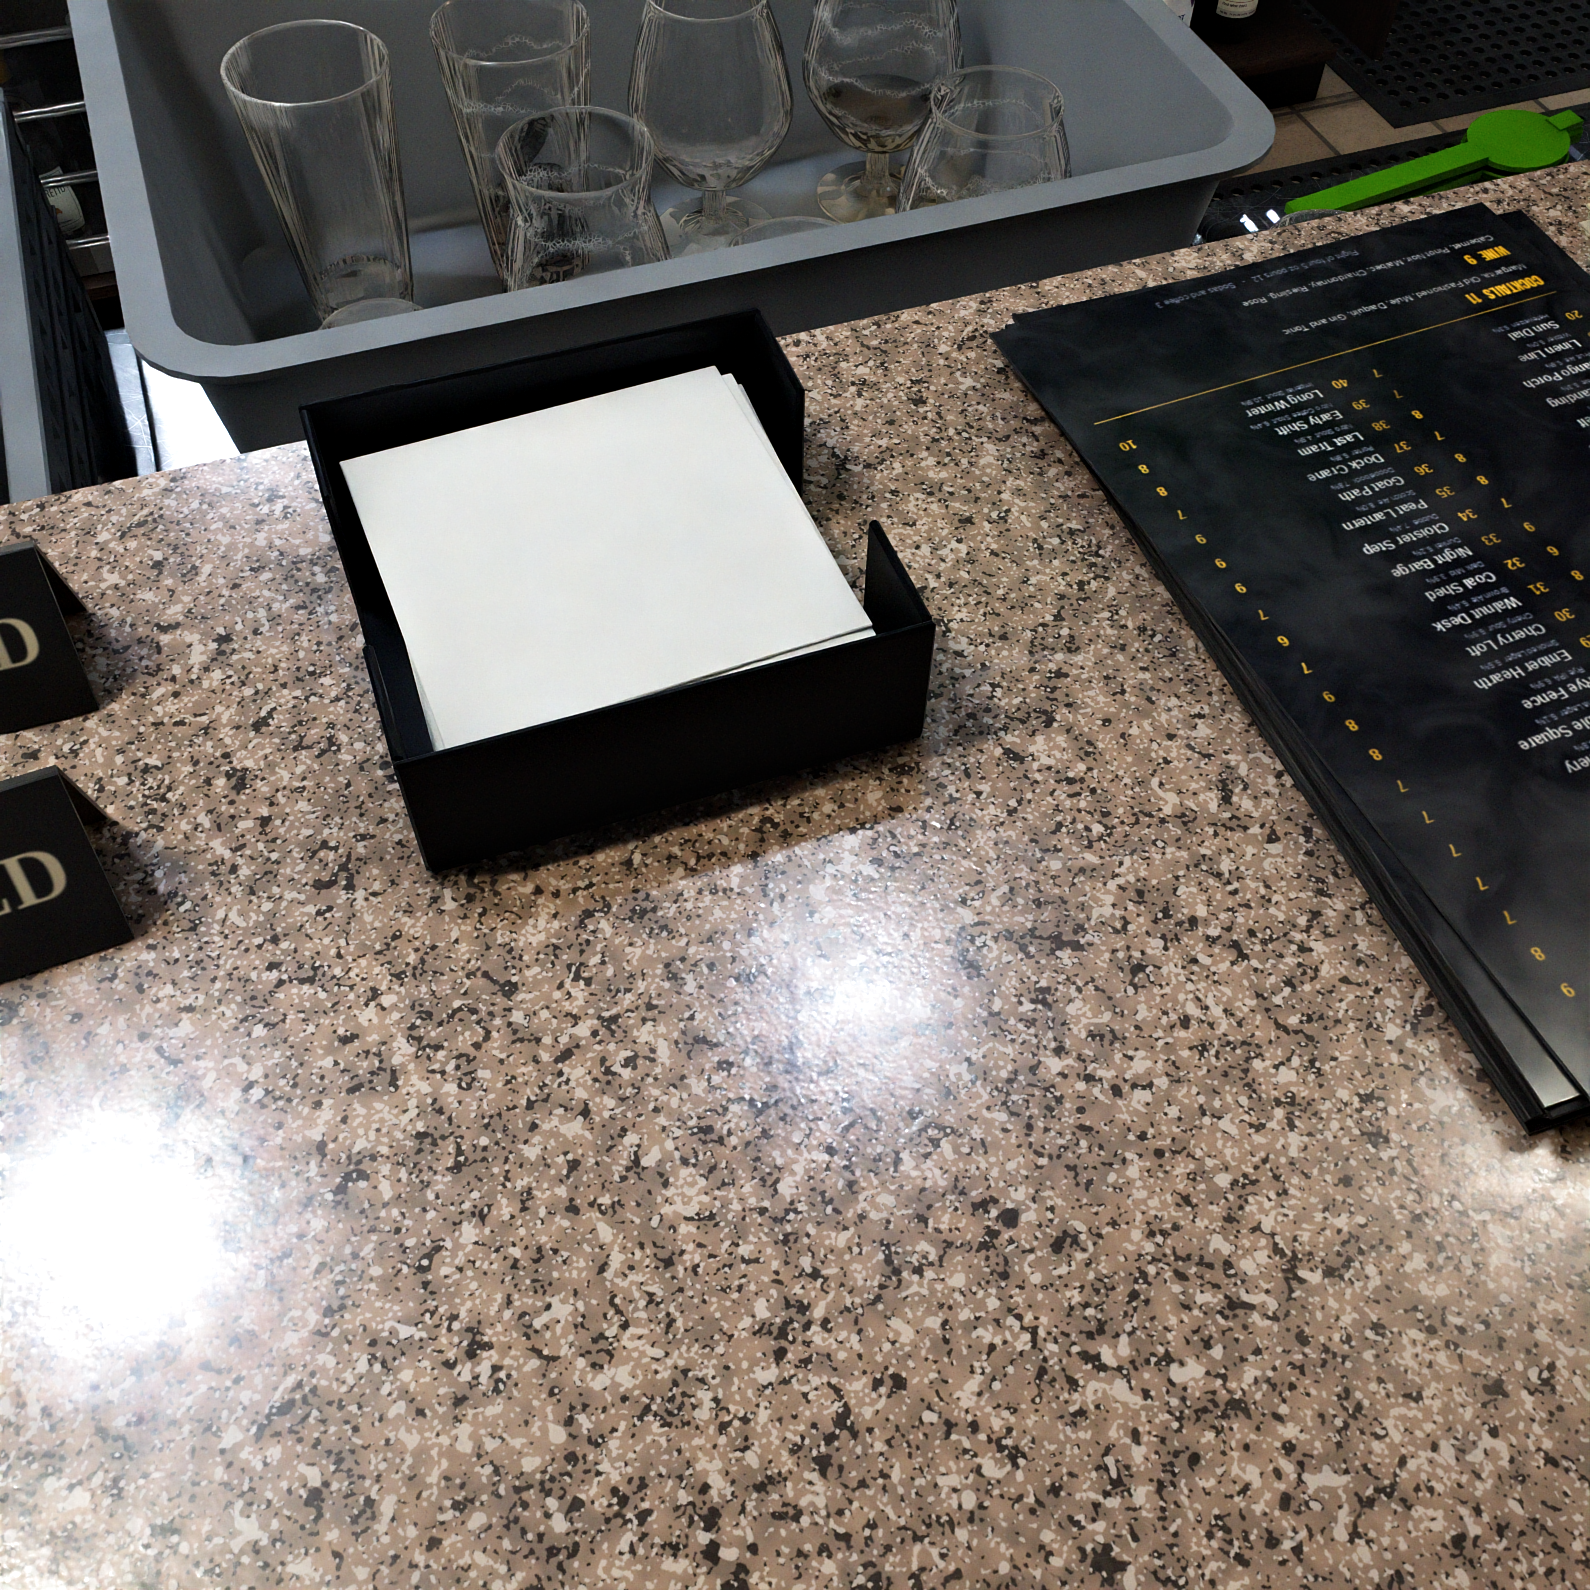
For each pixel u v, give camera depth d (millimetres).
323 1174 386
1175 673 486
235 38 880
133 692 477
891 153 1041
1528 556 498
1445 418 538
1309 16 2831
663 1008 414
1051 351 557
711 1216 380
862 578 509
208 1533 337
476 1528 338
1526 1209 384
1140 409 539
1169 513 508
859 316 741
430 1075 402
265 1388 355
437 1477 344
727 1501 342
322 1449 348
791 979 420
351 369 664
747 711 430
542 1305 367
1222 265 612
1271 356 557
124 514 522
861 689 440
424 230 983
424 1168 387
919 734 467
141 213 692
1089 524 525
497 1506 341
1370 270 587
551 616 448
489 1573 333
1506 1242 379
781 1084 401
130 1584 331
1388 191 1126
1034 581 509
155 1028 409
